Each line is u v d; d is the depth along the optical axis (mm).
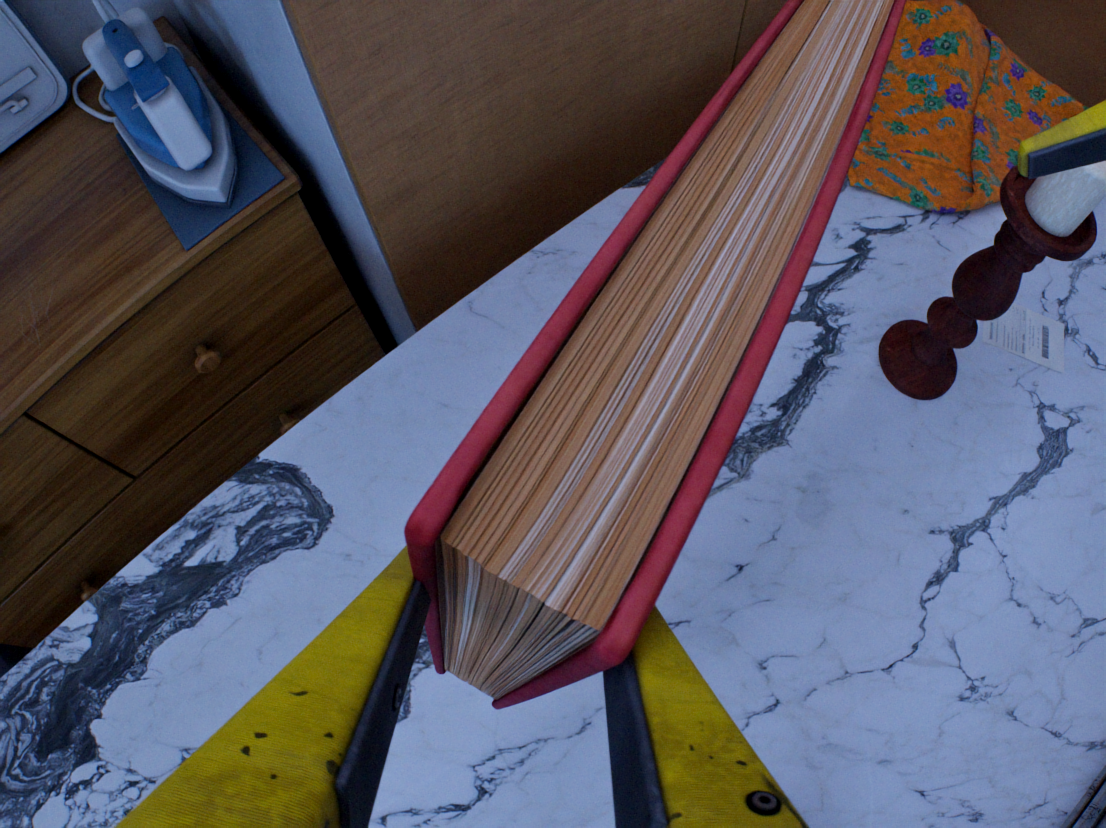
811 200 114
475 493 84
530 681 151
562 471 88
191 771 52
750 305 103
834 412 562
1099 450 542
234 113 690
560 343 92
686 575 518
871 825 442
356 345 958
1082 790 436
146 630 506
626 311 99
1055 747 451
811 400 566
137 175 665
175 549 531
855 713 475
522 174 704
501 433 89
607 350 96
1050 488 531
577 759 471
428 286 743
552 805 459
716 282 104
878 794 451
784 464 547
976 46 657
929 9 655
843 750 465
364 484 549
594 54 626
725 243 108
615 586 82
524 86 599
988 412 558
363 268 846
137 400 715
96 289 611
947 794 446
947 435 552
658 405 94
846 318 594
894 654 489
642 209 103
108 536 841
